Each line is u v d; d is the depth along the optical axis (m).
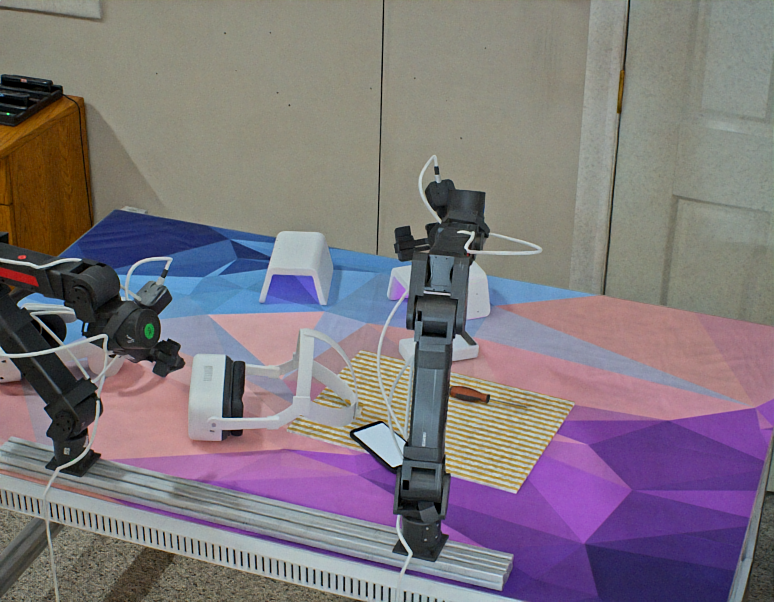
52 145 3.959
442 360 2.291
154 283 2.452
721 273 3.634
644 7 3.404
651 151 3.557
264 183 3.992
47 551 3.618
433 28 3.615
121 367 2.895
